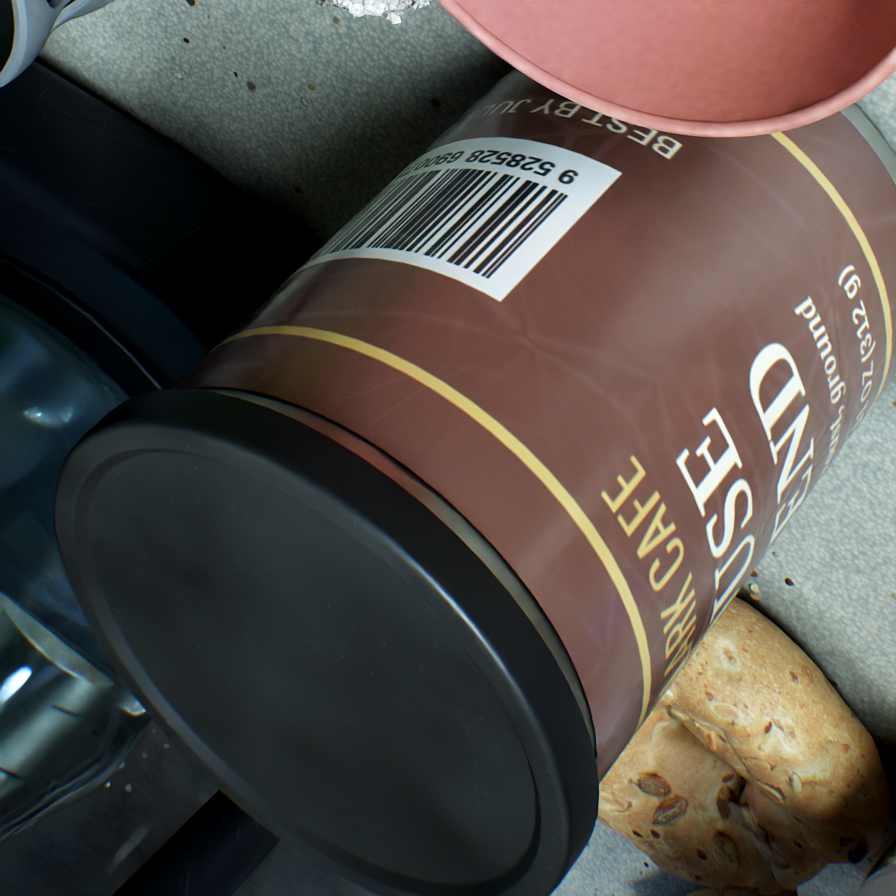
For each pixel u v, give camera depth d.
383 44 0.459
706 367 0.343
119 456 0.329
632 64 0.357
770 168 0.370
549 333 0.332
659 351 0.339
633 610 0.322
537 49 0.360
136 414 0.322
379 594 0.308
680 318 0.344
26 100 0.516
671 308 0.344
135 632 0.361
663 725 0.508
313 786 0.353
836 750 0.469
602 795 0.511
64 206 0.493
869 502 0.445
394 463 0.309
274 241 0.501
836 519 0.454
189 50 0.501
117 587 0.356
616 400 0.330
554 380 0.327
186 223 0.495
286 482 0.303
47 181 0.497
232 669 0.348
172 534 0.335
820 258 0.368
